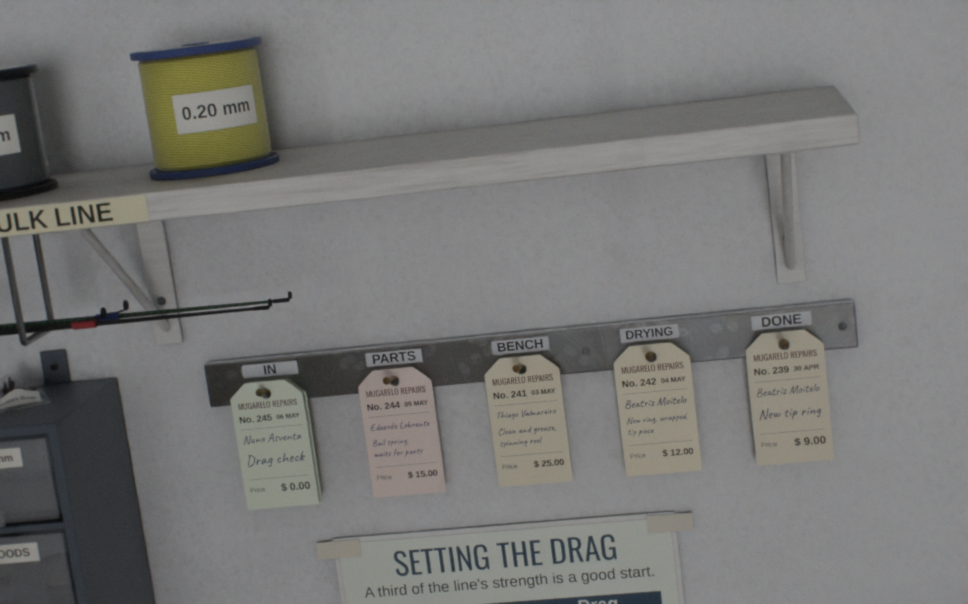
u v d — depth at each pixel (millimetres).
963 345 1505
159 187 1345
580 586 1586
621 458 1563
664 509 1568
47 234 1586
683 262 1520
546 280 1538
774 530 1559
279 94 1534
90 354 1605
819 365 1495
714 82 1485
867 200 1490
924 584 1552
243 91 1388
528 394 1532
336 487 1602
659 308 1531
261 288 1572
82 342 1603
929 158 1476
